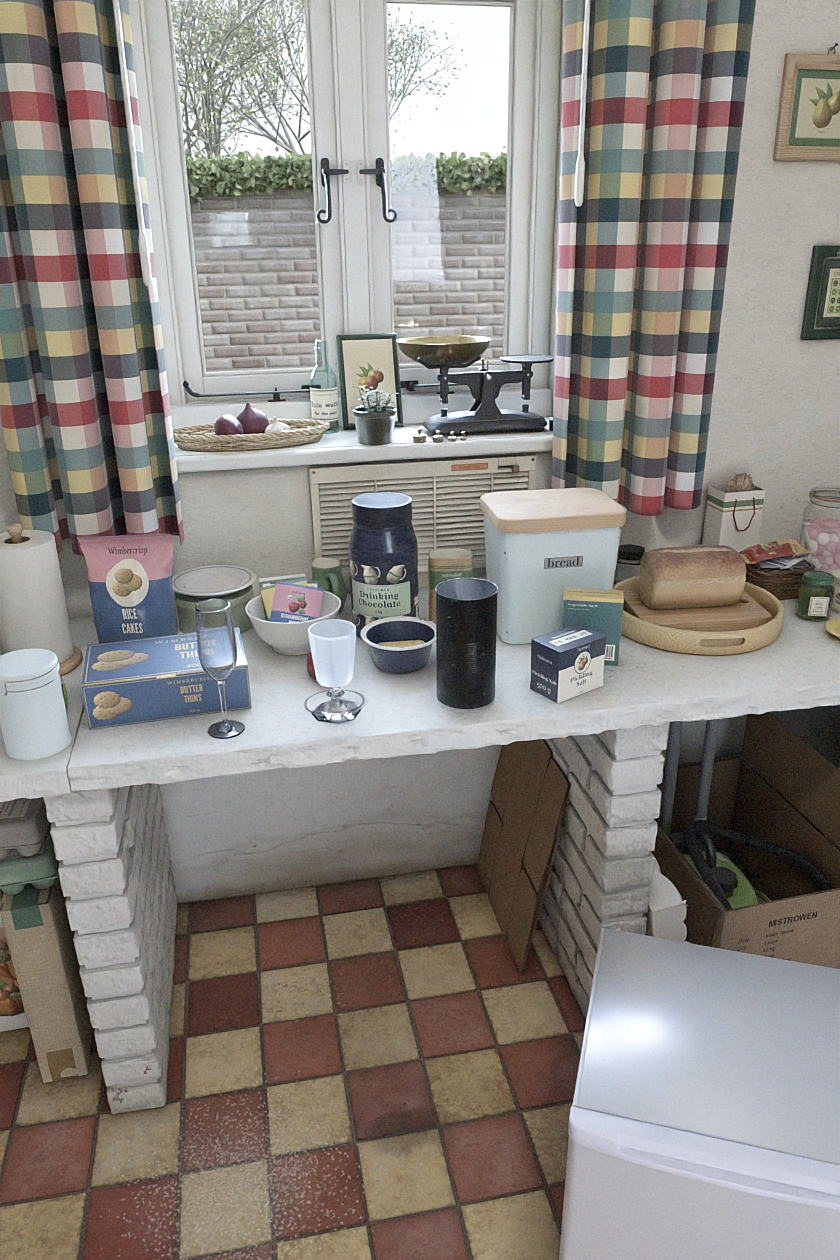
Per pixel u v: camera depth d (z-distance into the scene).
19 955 1.647
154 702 1.492
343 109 1.868
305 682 1.630
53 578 1.623
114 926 1.547
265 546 1.950
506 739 1.508
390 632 1.731
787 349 2.009
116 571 1.652
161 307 1.945
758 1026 1.285
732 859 2.330
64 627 1.667
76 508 1.703
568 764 1.879
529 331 2.117
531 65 1.916
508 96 1.945
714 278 1.785
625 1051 1.250
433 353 1.876
